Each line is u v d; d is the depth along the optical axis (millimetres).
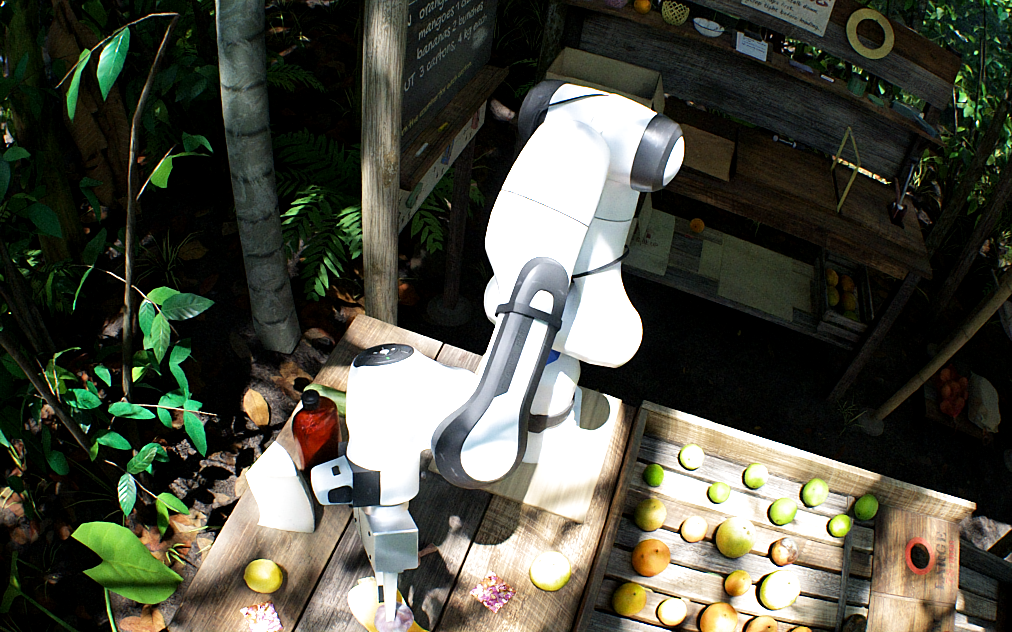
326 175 2438
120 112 1638
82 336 1951
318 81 2830
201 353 2037
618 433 1340
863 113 2203
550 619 1054
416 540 755
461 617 1039
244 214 1773
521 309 682
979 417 2290
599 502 1226
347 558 1084
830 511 1279
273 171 1747
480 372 697
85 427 1344
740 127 2392
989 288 3237
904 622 1081
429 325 2579
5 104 2507
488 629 1030
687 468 1316
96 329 1977
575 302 995
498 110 3467
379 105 1194
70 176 2434
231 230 2269
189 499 1786
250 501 1126
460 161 2113
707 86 2397
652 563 1110
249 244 1855
